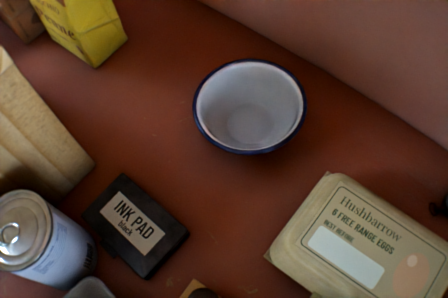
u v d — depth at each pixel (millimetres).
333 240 316
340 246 313
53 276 330
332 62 458
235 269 379
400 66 382
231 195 415
